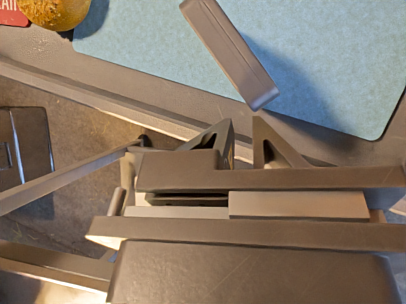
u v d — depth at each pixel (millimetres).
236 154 185
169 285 70
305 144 205
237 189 79
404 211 166
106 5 217
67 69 243
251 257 69
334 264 64
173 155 92
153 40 213
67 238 1361
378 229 63
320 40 184
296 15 184
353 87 185
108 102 201
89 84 241
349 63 182
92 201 1268
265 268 67
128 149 922
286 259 67
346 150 199
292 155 108
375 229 63
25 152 1120
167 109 227
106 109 203
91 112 1162
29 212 1390
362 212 68
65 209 1322
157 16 208
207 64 207
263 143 119
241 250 71
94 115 1162
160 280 72
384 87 180
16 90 1240
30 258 310
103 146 1185
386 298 58
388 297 58
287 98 197
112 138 1164
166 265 74
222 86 207
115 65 231
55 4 197
